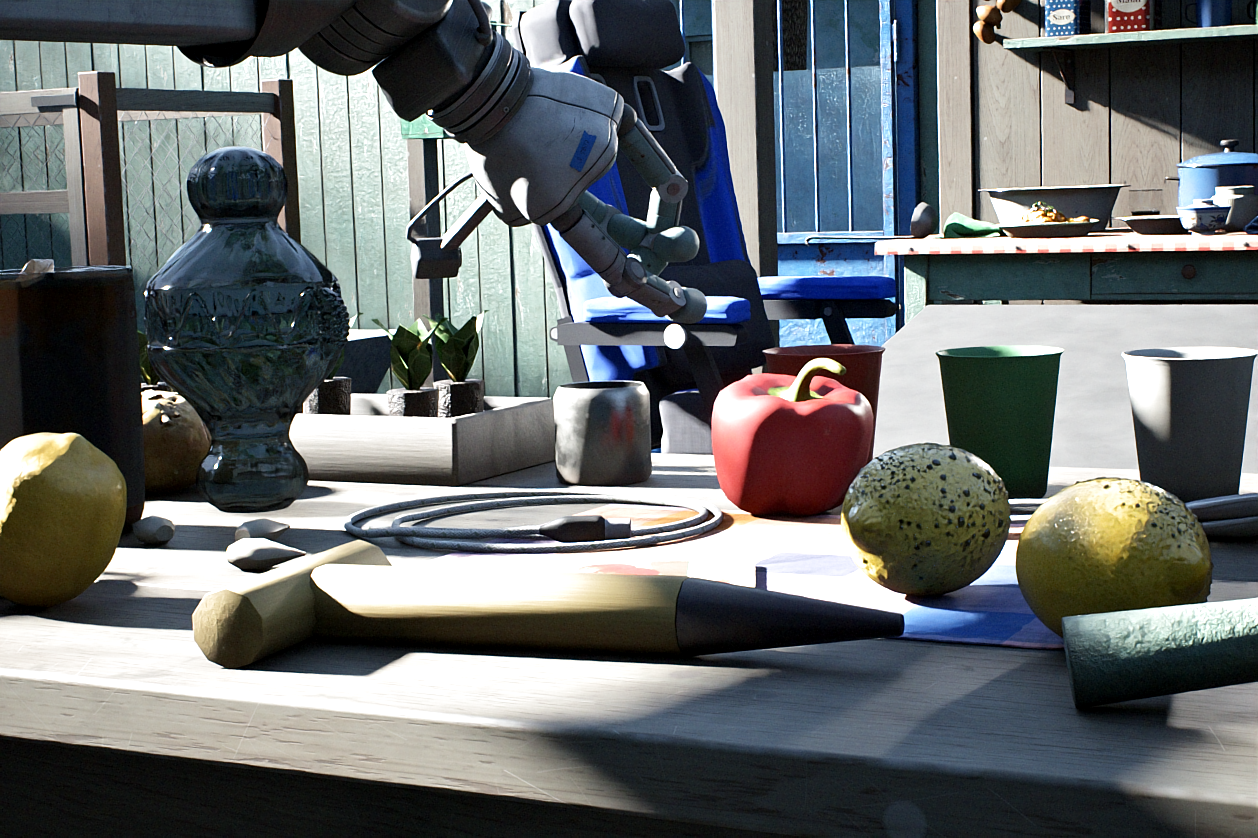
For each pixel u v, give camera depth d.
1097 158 5.376
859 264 5.816
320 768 0.744
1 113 5.831
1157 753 0.643
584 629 0.791
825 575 0.937
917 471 0.857
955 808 0.637
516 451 1.310
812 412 1.069
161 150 6.908
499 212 1.193
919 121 5.735
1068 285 4.777
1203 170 4.975
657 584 0.787
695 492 1.201
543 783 0.702
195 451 1.247
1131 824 0.613
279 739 0.751
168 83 6.864
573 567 0.946
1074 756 0.642
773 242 4.416
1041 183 5.456
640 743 0.684
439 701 0.736
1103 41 5.116
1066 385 2.144
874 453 2.032
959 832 0.637
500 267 6.375
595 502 1.173
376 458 1.275
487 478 1.282
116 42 1.024
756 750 0.666
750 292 3.840
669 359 3.649
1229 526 0.984
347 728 0.737
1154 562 0.743
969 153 5.523
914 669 0.760
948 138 5.545
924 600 0.876
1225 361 1.066
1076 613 0.757
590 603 0.790
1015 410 1.118
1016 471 1.125
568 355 3.658
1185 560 0.743
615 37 3.685
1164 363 1.072
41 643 0.853
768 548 1.009
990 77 5.479
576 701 0.730
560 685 0.754
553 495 1.201
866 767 0.649
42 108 5.763
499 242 6.367
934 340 2.349
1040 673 0.748
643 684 0.751
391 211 6.530
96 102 5.673
